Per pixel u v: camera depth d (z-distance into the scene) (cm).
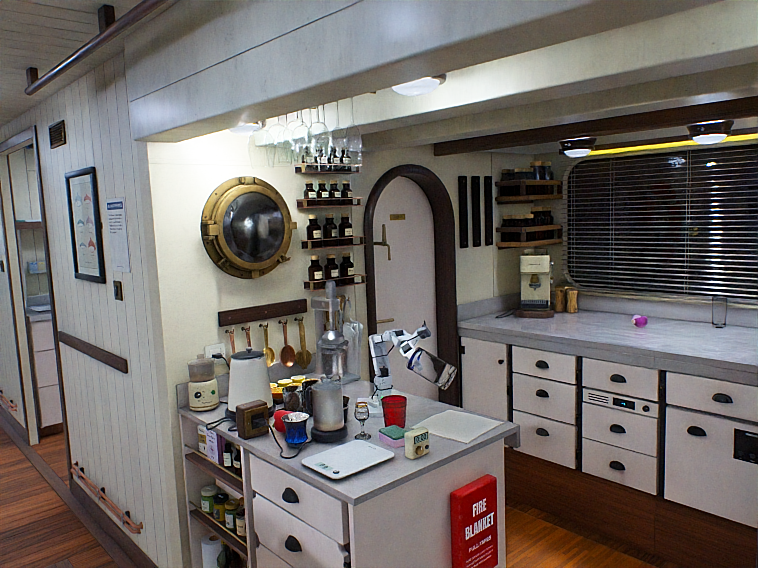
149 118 196.5
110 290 259.2
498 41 100.2
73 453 336.4
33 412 422.0
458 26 99.5
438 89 166.6
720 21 113.5
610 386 266.2
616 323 307.2
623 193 447.9
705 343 257.9
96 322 278.8
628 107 177.1
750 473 227.7
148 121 197.3
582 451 280.2
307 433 194.5
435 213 326.0
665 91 168.0
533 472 305.8
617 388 263.9
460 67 117.8
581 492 286.4
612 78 134.2
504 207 352.5
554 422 289.9
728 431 231.9
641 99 173.1
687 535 251.0
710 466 238.3
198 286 228.9
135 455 258.6
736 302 293.6
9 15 177.6
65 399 336.4
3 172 400.8
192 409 219.3
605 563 258.0
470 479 181.7
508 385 310.0
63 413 338.4
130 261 237.6
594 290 348.5
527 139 267.6
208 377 219.2
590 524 284.6
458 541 174.5
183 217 223.2
